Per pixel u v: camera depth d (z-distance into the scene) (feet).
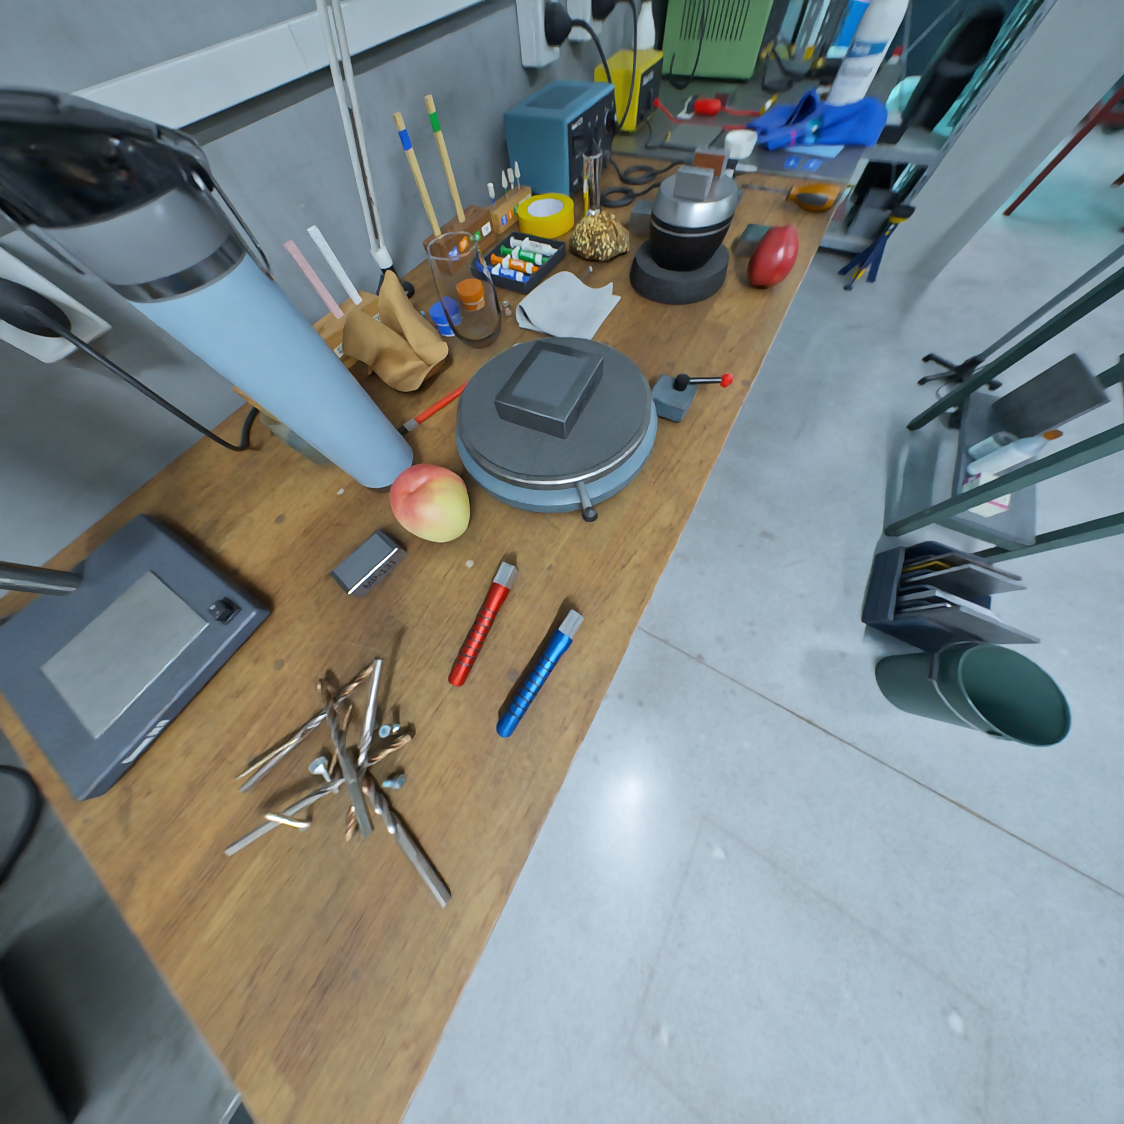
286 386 0.688
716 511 4.110
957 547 3.698
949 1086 2.179
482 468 1.000
